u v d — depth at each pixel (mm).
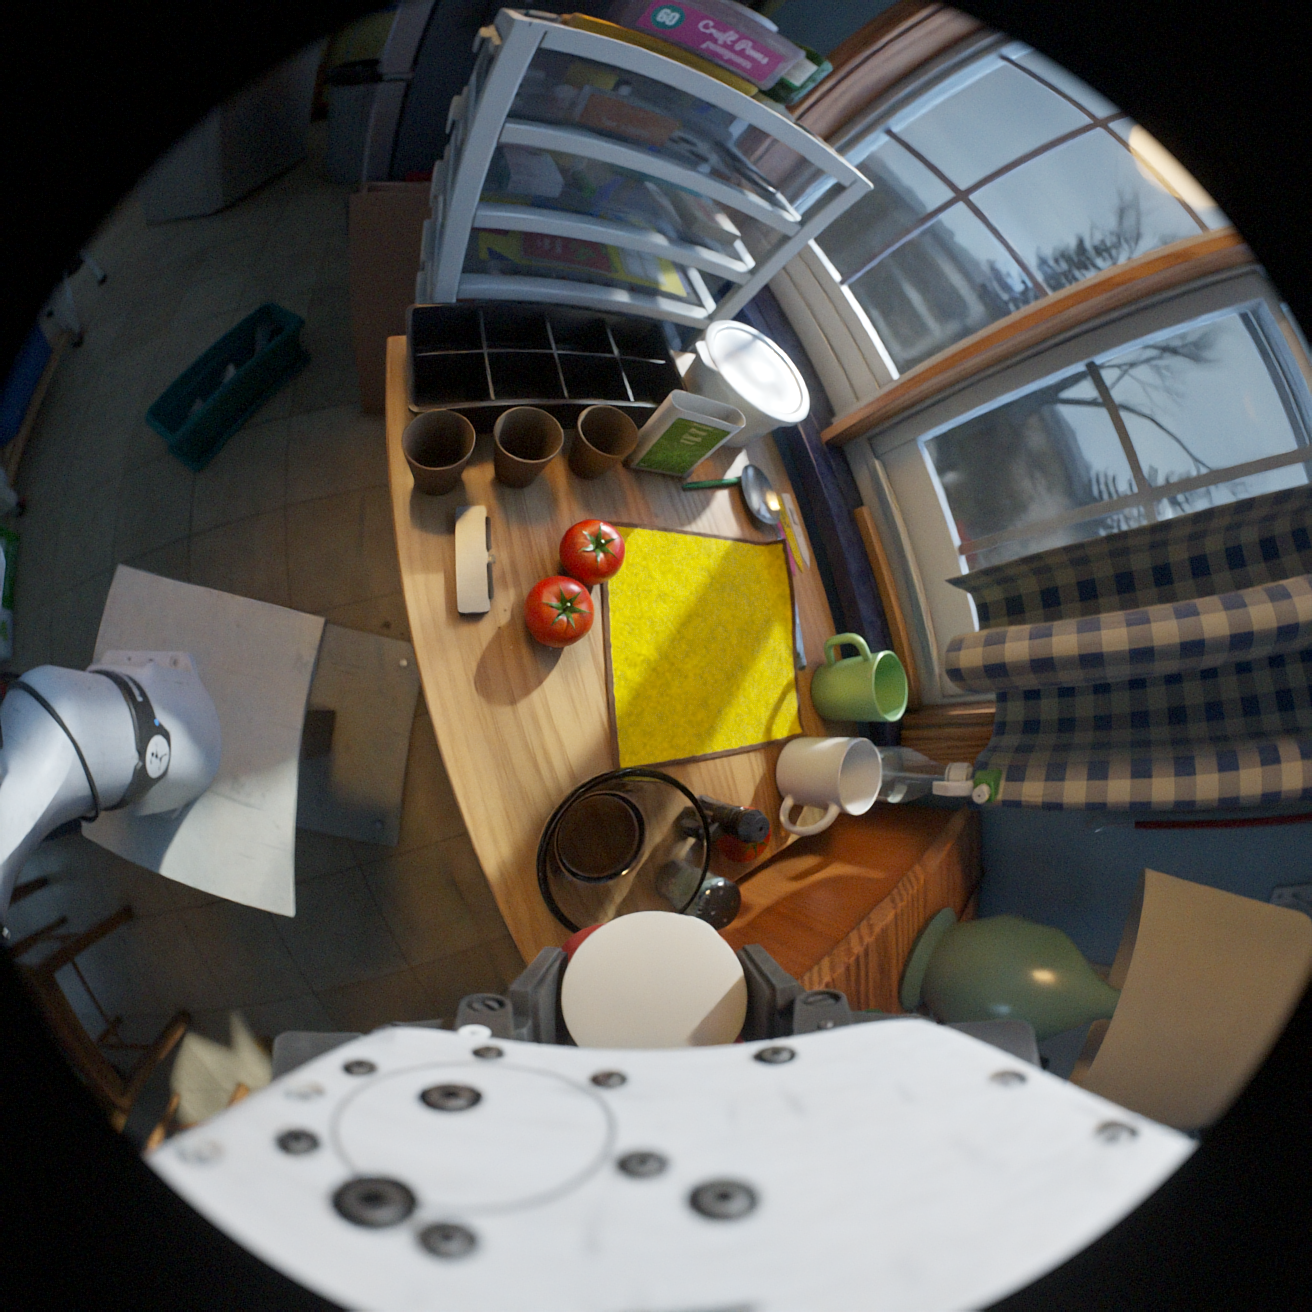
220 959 482
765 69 105
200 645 270
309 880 676
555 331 362
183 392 455
